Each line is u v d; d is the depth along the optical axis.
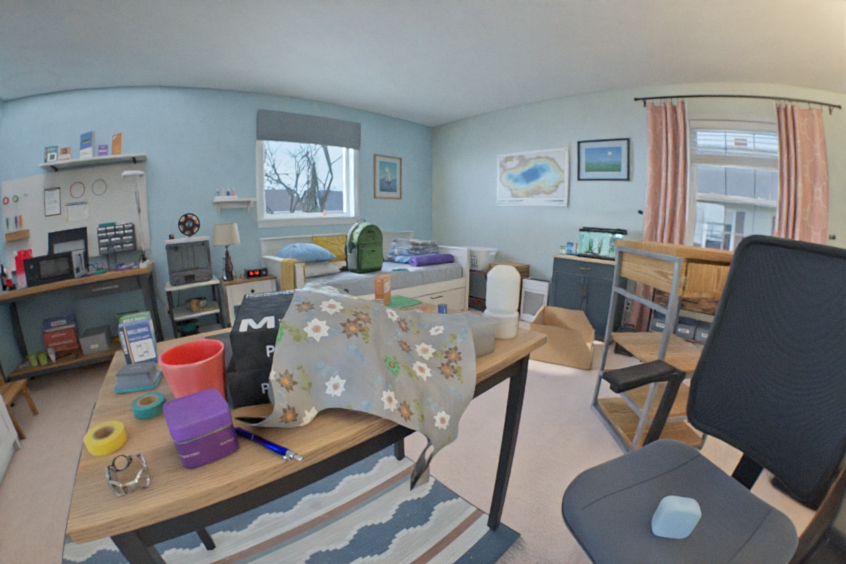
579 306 2.764
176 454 0.321
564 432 1.482
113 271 1.700
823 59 0.651
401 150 3.921
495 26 1.678
